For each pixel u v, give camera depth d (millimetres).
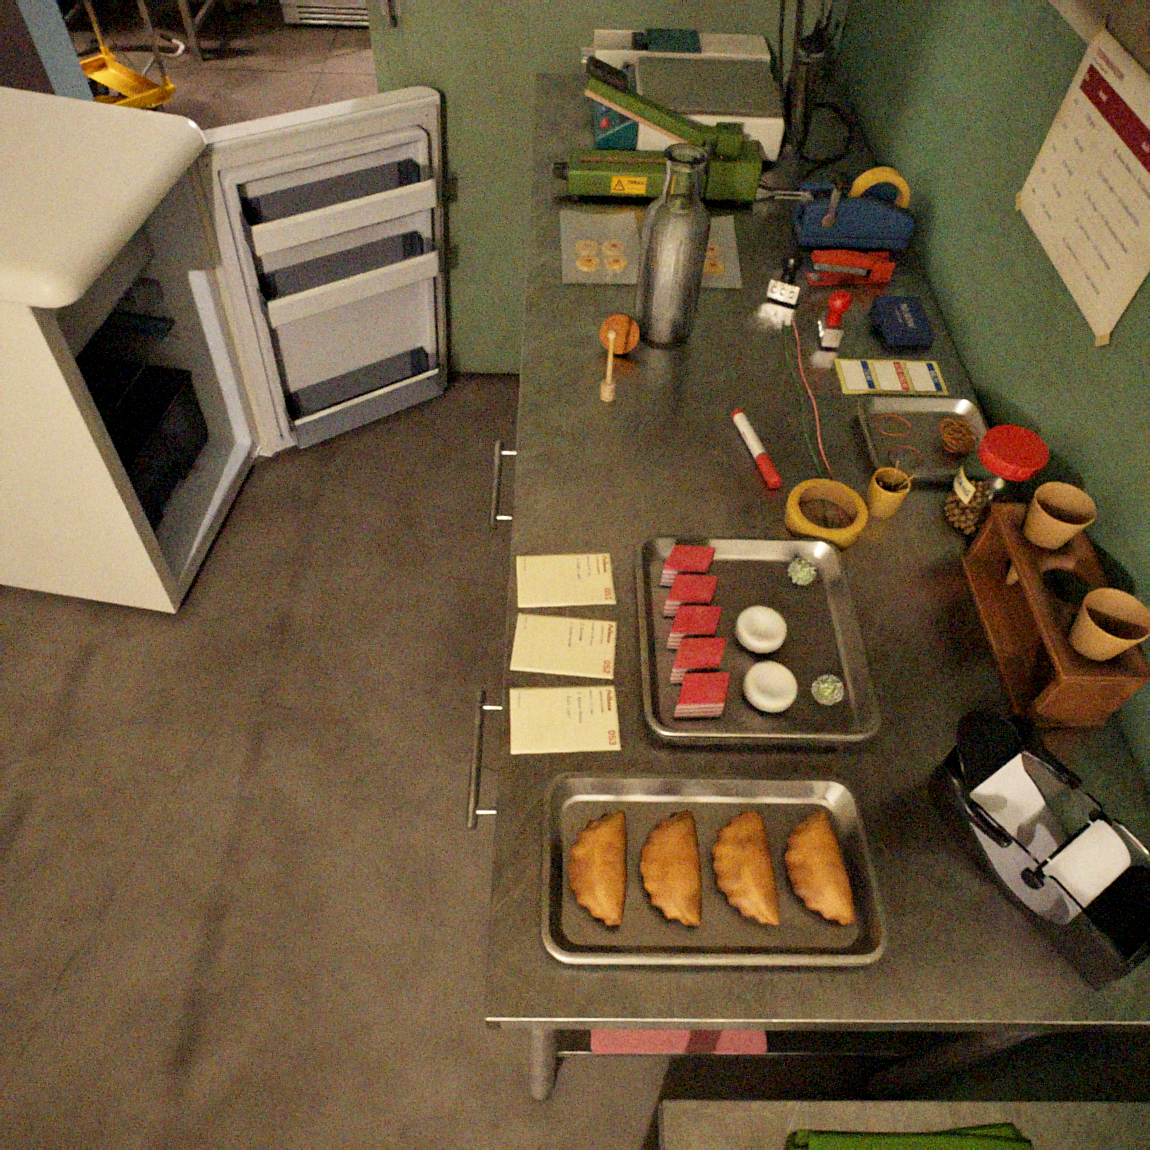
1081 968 742
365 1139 1365
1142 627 809
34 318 1308
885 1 1595
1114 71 930
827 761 862
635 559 986
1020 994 735
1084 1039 952
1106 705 857
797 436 1152
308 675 1877
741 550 1012
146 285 1817
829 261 1340
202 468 2126
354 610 1986
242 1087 1402
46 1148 1344
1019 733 802
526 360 1230
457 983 1509
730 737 851
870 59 1666
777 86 1807
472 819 924
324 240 1913
